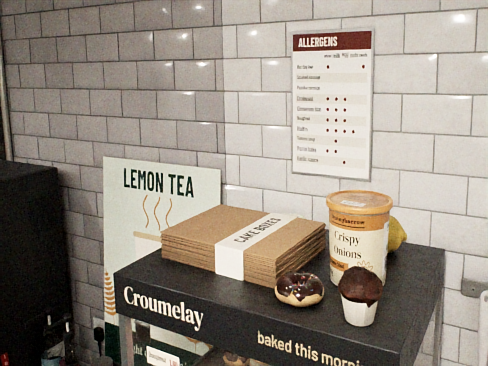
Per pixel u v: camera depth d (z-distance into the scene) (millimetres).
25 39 1815
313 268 1008
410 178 1158
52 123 1801
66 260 1876
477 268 1110
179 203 1522
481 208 1087
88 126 1704
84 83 1682
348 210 875
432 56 1095
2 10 1855
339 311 837
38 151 1872
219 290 924
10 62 1879
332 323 800
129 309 1003
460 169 1098
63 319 1593
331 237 927
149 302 969
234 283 950
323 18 1216
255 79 1334
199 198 1481
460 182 1101
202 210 1478
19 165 1766
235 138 1396
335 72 1211
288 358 818
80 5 1641
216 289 928
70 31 1684
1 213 1546
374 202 908
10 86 1899
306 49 1242
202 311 901
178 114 1490
